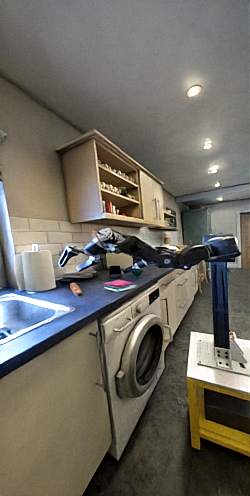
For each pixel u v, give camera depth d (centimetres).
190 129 146.7
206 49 84.9
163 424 84.2
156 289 107.2
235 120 138.6
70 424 51.2
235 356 74.8
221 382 65.4
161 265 54.4
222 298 73.5
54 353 47.3
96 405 61.0
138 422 85.8
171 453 72.6
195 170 236.9
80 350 55.4
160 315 114.4
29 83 97.1
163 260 54.3
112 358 67.9
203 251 56.2
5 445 36.7
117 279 107.7
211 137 160.4
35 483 41.9
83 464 55.1
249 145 178.8
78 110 118.8
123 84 101.1
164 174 244.8
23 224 98.8
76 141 109.2
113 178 132.1
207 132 152.3
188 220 418.6
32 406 41.8
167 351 138.8
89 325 59.2
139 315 88.6
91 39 77.9
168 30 76.3
